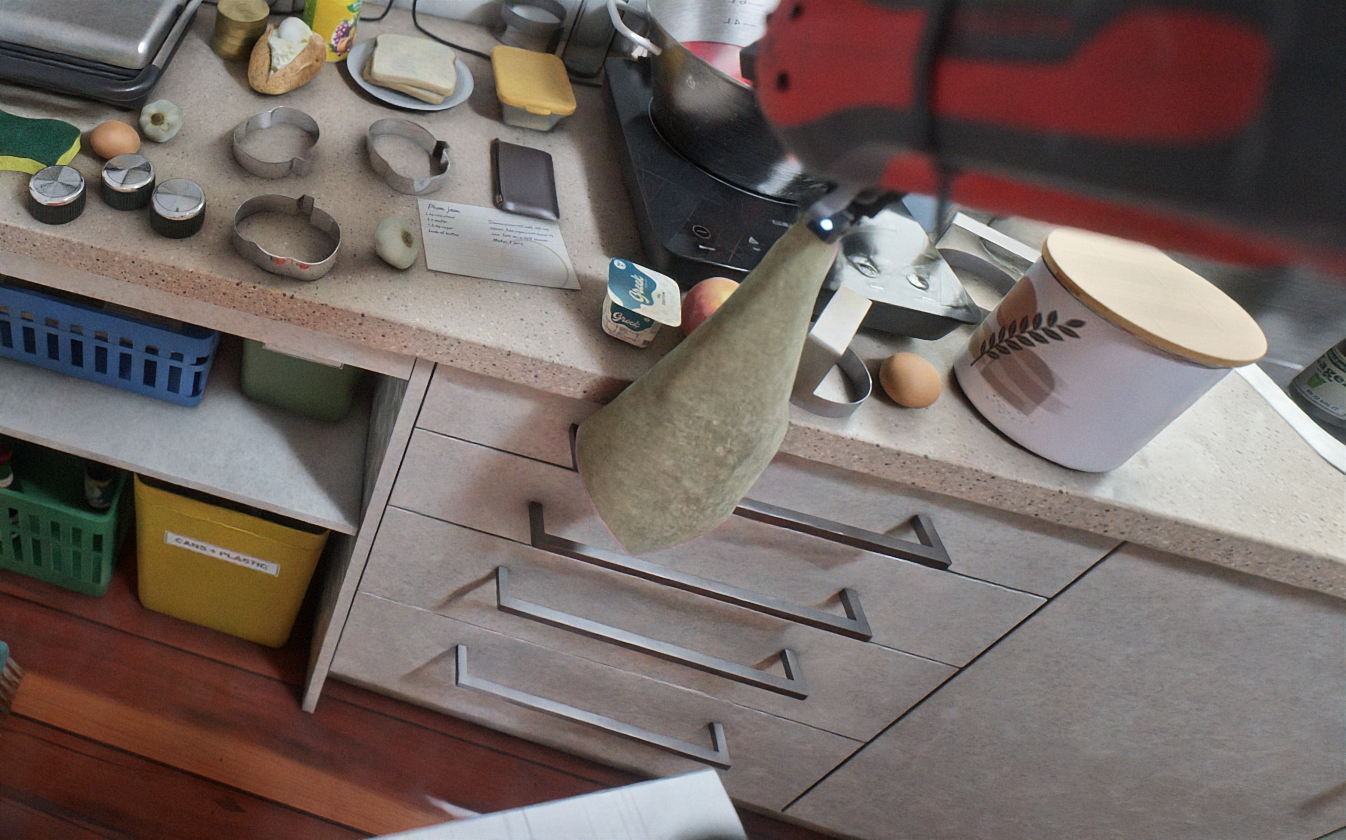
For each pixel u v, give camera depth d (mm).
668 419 643
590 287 783
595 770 1164
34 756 1112
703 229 781
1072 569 714
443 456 829
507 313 744
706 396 621
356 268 772
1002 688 814
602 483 694
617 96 972
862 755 926
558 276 789
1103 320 614
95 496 1365
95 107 942
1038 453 668
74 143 853
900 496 717
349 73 1062
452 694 1066
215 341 1087
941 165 248
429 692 1077
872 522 740
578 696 999
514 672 1005
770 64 334
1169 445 699
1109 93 189
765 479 743
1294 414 740
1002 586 746
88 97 925
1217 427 721
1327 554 628
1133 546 685
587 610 906
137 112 943
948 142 240
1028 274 681
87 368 1049
